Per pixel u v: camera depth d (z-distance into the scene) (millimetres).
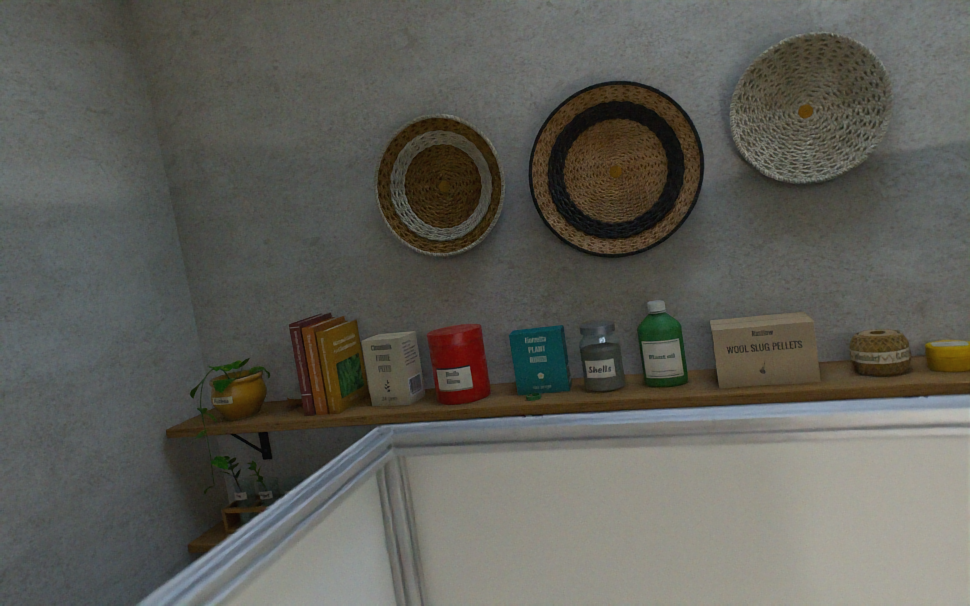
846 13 1317
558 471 866
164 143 1808
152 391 1699
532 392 1476
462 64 1546
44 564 1410
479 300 1610
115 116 1692
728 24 1378
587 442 819
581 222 1482
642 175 1455
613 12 1438
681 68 1413
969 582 749
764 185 1397
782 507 793
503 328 1601
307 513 722
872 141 1293
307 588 748
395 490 904
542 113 1508
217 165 1770
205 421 1708
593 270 1520
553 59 1486
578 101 1436
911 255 1338
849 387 1225
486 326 1613
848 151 1319
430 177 1599
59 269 1505
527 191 1541
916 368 1274
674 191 1414
